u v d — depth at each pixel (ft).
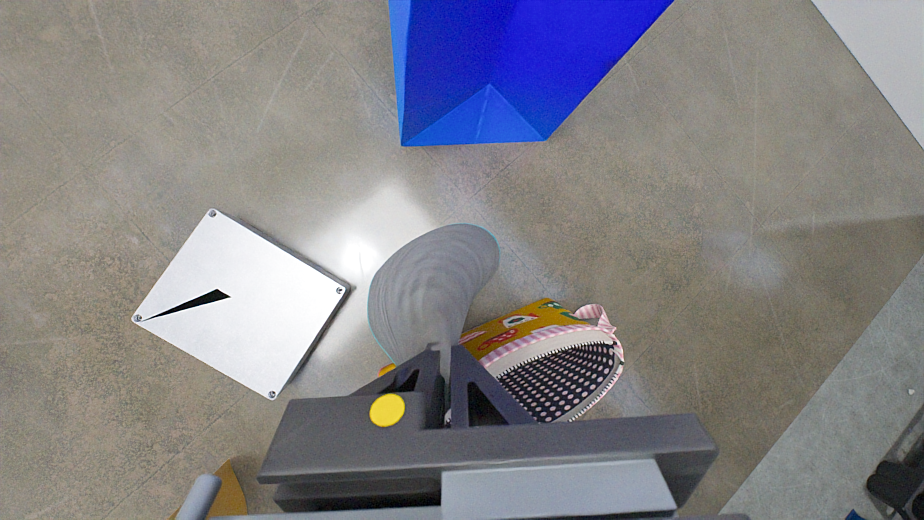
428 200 1.263
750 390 1.405
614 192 1.370
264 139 1.194
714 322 1.399
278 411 1.149
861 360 4.634
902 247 1.563
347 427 0.233
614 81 1.400
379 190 1.240
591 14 0.723
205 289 1.016
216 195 1.161
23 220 1.075
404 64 0.778
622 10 0.689
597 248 1.345
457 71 0.900
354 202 1.225
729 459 1.373
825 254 1.498
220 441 1.118
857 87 1.581
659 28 1.446
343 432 0.230
